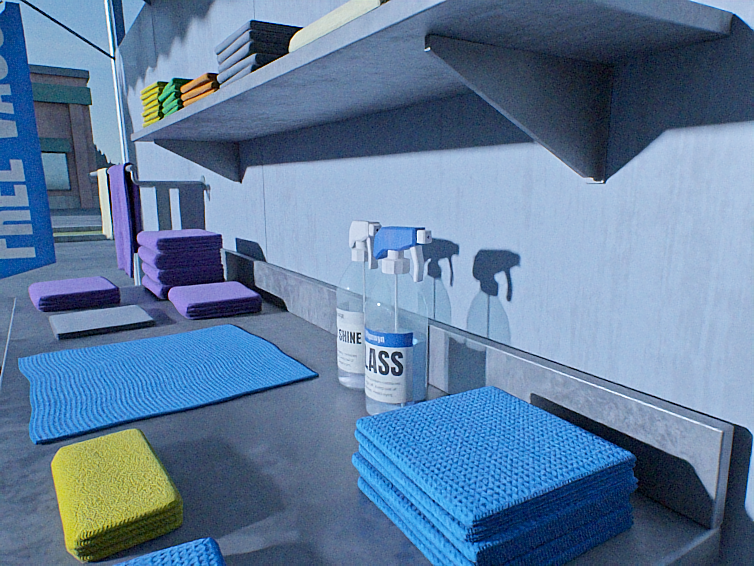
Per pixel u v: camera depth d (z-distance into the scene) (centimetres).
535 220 66.9
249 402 78.0
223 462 61.5
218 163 158.9
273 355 97.7
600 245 59.5
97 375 89.0
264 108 87.1
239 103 81.6
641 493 55.0
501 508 40.4
